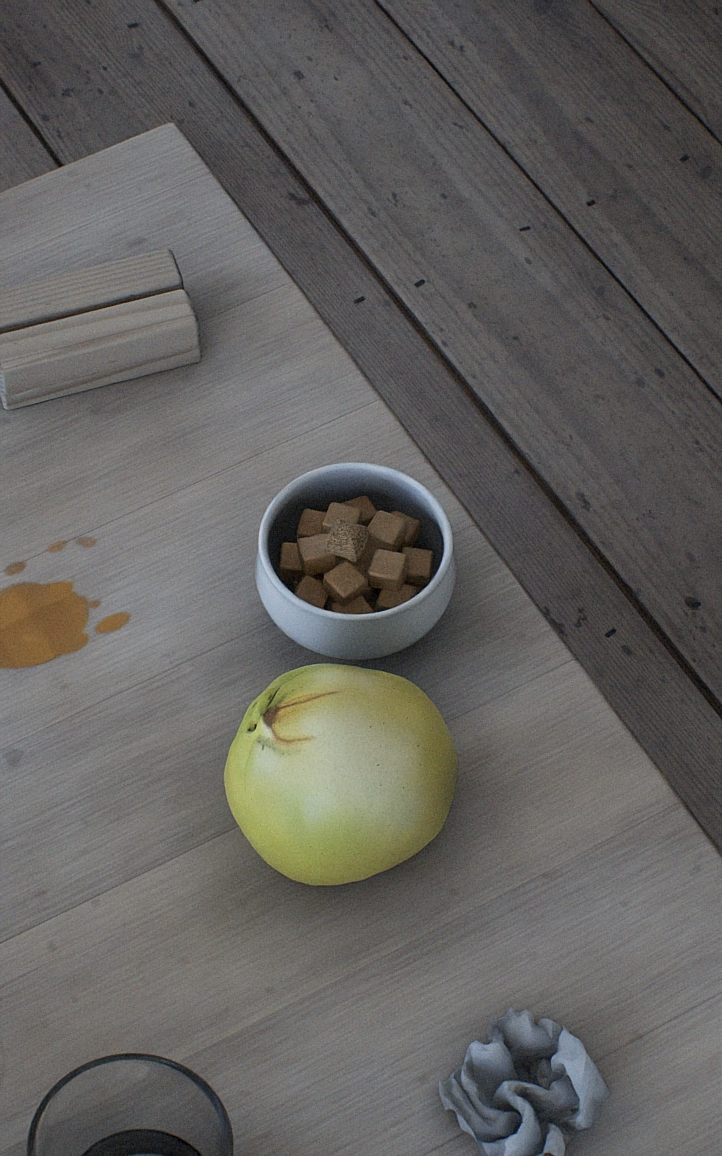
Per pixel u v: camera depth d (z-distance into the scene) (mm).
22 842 1192
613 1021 1143
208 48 2522
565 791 1207
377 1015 1145
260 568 1218
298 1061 1133
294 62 2511
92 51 2520
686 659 2140
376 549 1230
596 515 2217
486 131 2462
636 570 2186
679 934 1166
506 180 2426
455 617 1260
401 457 1312
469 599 1265
